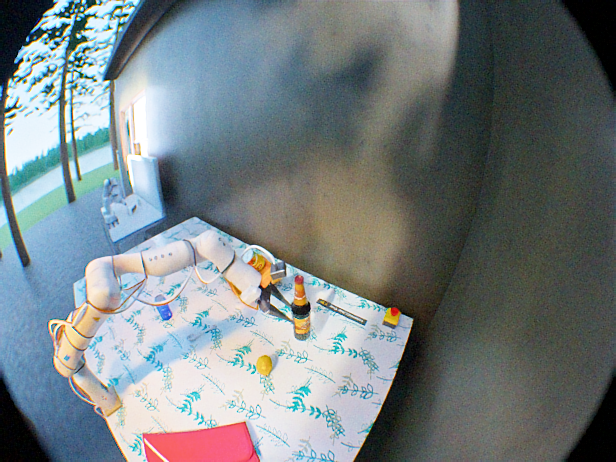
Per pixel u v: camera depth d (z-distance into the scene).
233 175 1.407
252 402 0.624
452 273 0.853
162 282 1.105
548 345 0.115
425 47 0.565
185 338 0.818
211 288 1.116
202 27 1.051
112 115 8.092
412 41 0.580
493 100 0.502
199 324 0.900
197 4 0.973
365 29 0.650
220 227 1.727
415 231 0.897
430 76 0.612
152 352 0.712
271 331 0.915
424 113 0.692
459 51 0.494
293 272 1.277
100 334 0.683
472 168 0.661
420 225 0.874
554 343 0.104
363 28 0.651
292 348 0.845
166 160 1.939
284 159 1.137
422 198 0.828
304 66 0.865
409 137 0.765
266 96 1.040
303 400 0.647
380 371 0.743
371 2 0.568
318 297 1.111
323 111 0.918
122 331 0.751
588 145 0.067
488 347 0.290
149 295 0.999
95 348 0.604
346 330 0.931
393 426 0.672
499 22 0.259
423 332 1.045
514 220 0.328
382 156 0.859
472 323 0.430
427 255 0.900
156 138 1.947
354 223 1.055
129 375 0.576
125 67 2.120
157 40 1.392
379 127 0.817
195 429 0.486
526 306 0.205
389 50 0.648
